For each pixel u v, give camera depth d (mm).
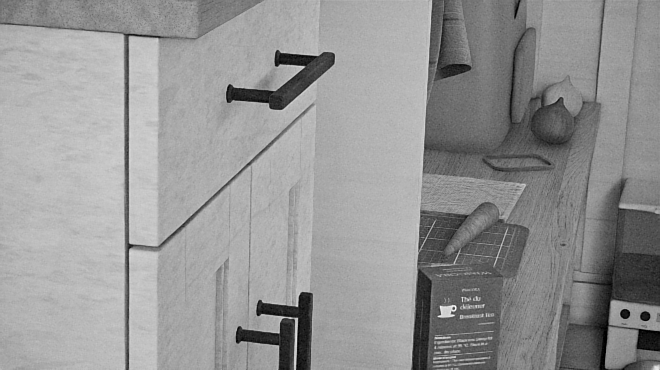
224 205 1013
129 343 899
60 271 894
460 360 1496
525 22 2584
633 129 2836
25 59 862
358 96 1376
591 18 2797
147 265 882
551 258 1914
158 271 883
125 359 902
